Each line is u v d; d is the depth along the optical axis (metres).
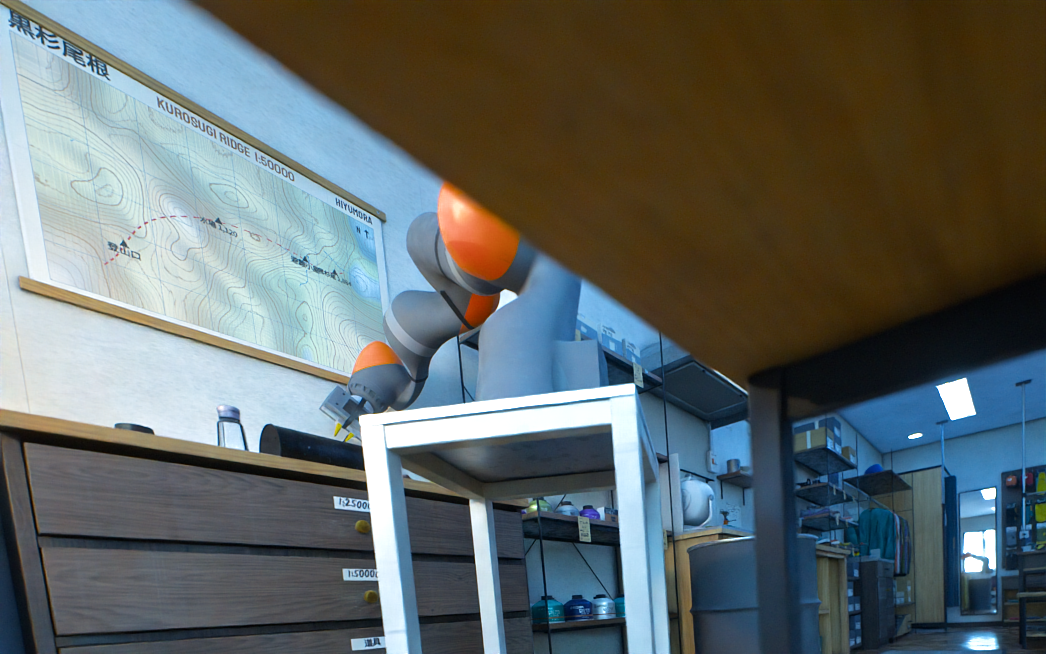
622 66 0.164
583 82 0.168
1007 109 0.188
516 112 0.176
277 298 1.324
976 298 0.306
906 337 0.330
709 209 0.225
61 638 0.747
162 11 1.152
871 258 0.266
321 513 1.008
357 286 1.484
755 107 0.180
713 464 3.117
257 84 1.295
